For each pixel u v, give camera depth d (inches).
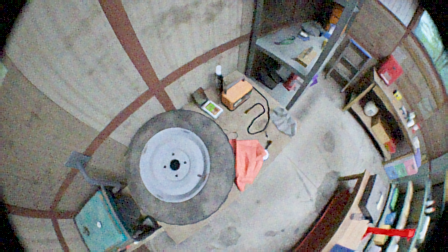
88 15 5.60
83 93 11.30
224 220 43.58
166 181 20.45
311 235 37.91
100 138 18.16
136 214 25.51
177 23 15.32
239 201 46.57
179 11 13.84
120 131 21.60
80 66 8.86
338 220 28.16
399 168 31.66
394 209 25.50
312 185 47.48
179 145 22.92
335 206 41.78
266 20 27.29
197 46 21.55
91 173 20.10
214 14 17.92
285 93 42.10
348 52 50.66
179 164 22.13
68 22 4.03
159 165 21.68
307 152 53.50
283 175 50.05
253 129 28.56
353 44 44.25
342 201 41.13
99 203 17.20
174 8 12.96
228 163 20.50
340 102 64.97
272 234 40.32
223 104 30.36
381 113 48.67
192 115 23.82
